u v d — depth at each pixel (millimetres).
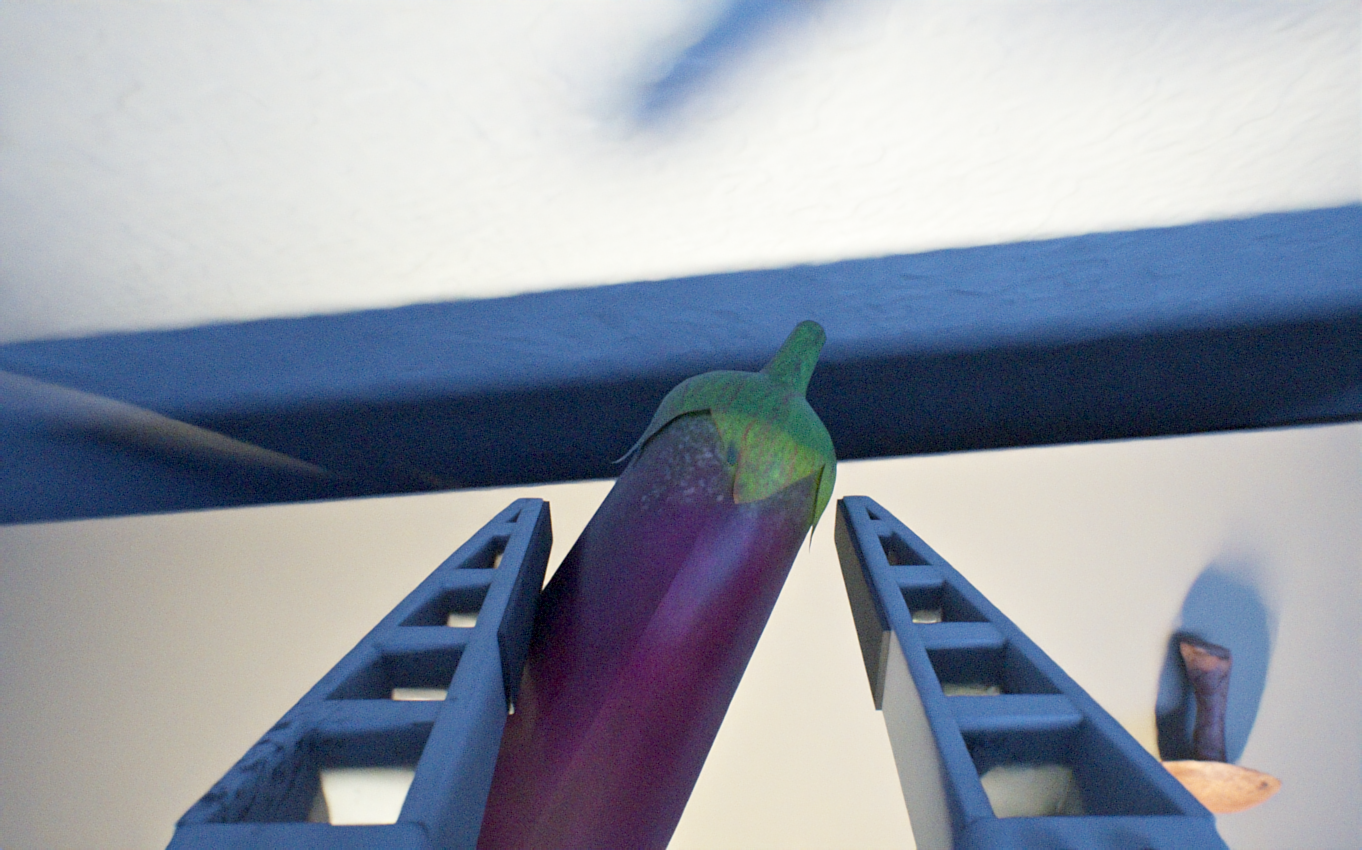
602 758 115
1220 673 298
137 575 341
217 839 77
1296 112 328
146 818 320
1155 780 83
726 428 127
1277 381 862
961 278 471
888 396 745
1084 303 539
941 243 419
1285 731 310
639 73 263
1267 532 326
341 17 226
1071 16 257
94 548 344
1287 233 455
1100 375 750
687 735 121
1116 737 88
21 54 228
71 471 708
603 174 321
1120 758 87
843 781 313
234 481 817
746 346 555
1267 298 570
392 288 405
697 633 121
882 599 113
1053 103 304
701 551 123
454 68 251
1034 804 97
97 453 657
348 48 238
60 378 481
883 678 110
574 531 338
